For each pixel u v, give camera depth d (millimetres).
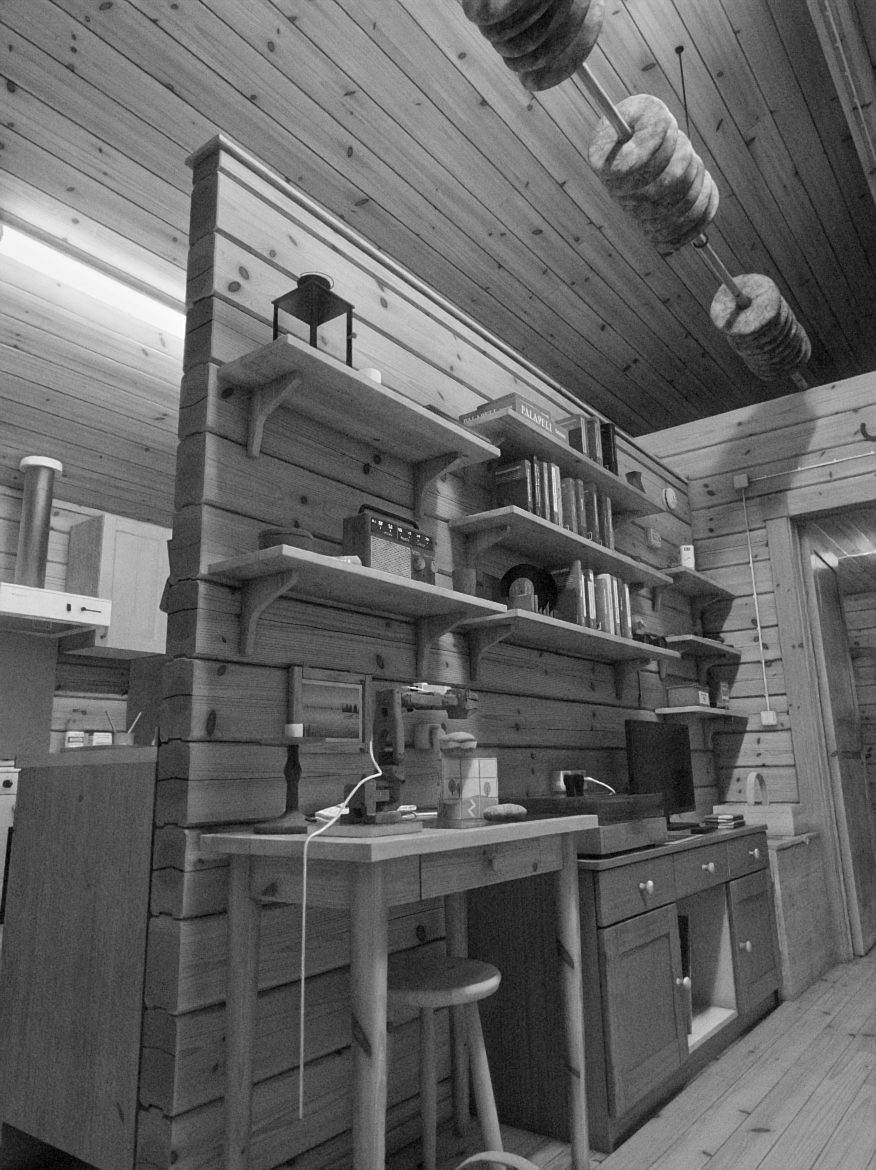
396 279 2396
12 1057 1765
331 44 2638
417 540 1980
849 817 3742
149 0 2367
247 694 1706
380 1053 1282
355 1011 1293
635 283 4109
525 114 3087
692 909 2656
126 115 2618
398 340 2357
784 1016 2741
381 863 1348
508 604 2419
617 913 1956
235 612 1715
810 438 3922
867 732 6919
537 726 2638
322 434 2025
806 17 3128
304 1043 1681
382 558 1860
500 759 2434
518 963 2003
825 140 3703
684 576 3571
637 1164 1743
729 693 3946
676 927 2217
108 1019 1583
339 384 1824
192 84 2603
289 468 1913
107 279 3051
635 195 2483
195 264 1875
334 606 1978
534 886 2013
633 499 3115
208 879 1559
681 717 3453
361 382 1818
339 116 2854
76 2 2312
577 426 2831
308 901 1409
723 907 2599
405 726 2103
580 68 2133
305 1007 1698
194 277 1868
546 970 1955
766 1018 2721
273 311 1954
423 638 2180
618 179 2452
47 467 3780
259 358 1703
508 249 3637
